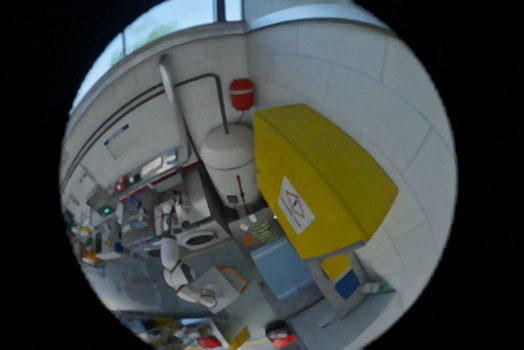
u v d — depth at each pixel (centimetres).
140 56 35.7
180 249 153.5
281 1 20.3
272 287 92.6
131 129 78.2
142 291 113.6
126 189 90.2
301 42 37.5
